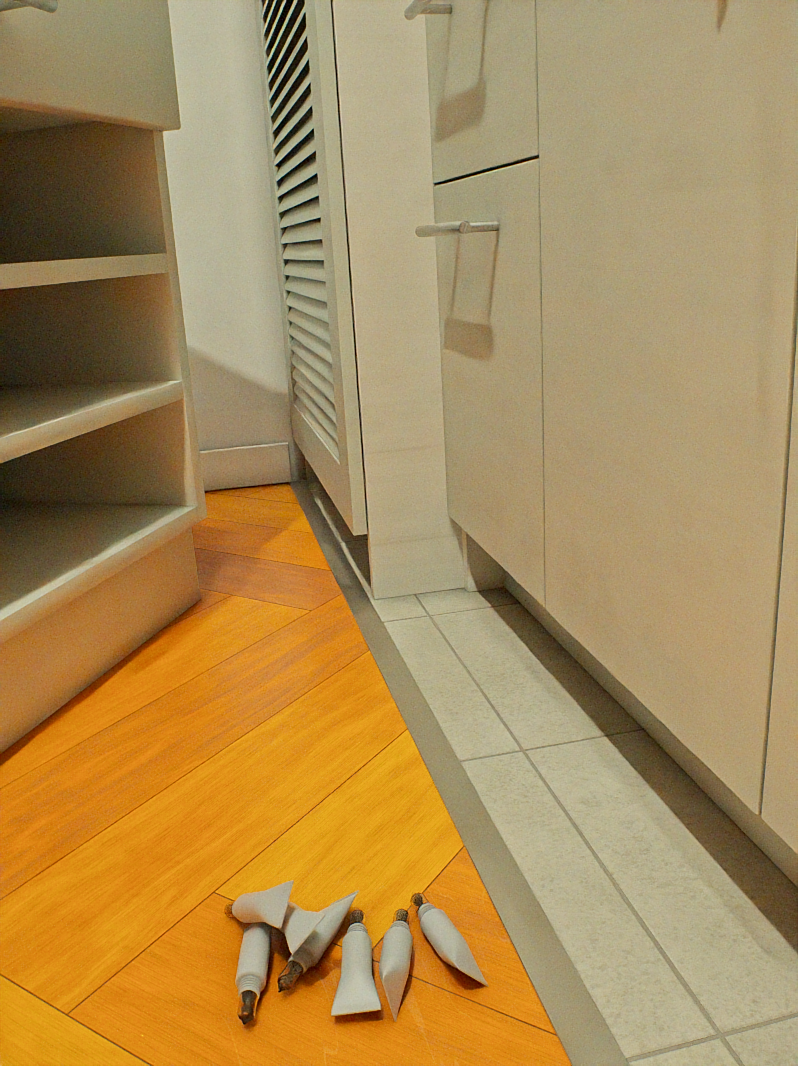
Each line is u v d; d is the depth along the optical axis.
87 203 1.084
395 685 0.962
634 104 0.583
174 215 1.641
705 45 0.497
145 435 1.158
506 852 0.689
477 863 0.679
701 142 0.515
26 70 0.792
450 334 1.069
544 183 0.743
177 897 0.662
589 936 0.601
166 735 0.890
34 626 0.912
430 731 0.867
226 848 0.715
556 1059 0.510
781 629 0.499
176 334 1.104
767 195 0.463
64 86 0.843
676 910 0.619
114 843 0.727
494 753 0.826
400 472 1.158
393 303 1.096
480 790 0.771
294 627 1.127
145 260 1.032
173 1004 0.564
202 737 0.882
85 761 0.850
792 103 0.434
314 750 0.849
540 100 0.729
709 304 0.530
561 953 0.586
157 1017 0.555
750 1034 0.516
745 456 0.513
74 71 0.855
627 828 0.709
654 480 0.623
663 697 0.648
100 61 0.893
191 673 1.019
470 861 0.683
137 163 1.051
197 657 1.059
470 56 0.879
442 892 0.652
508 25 0.774
